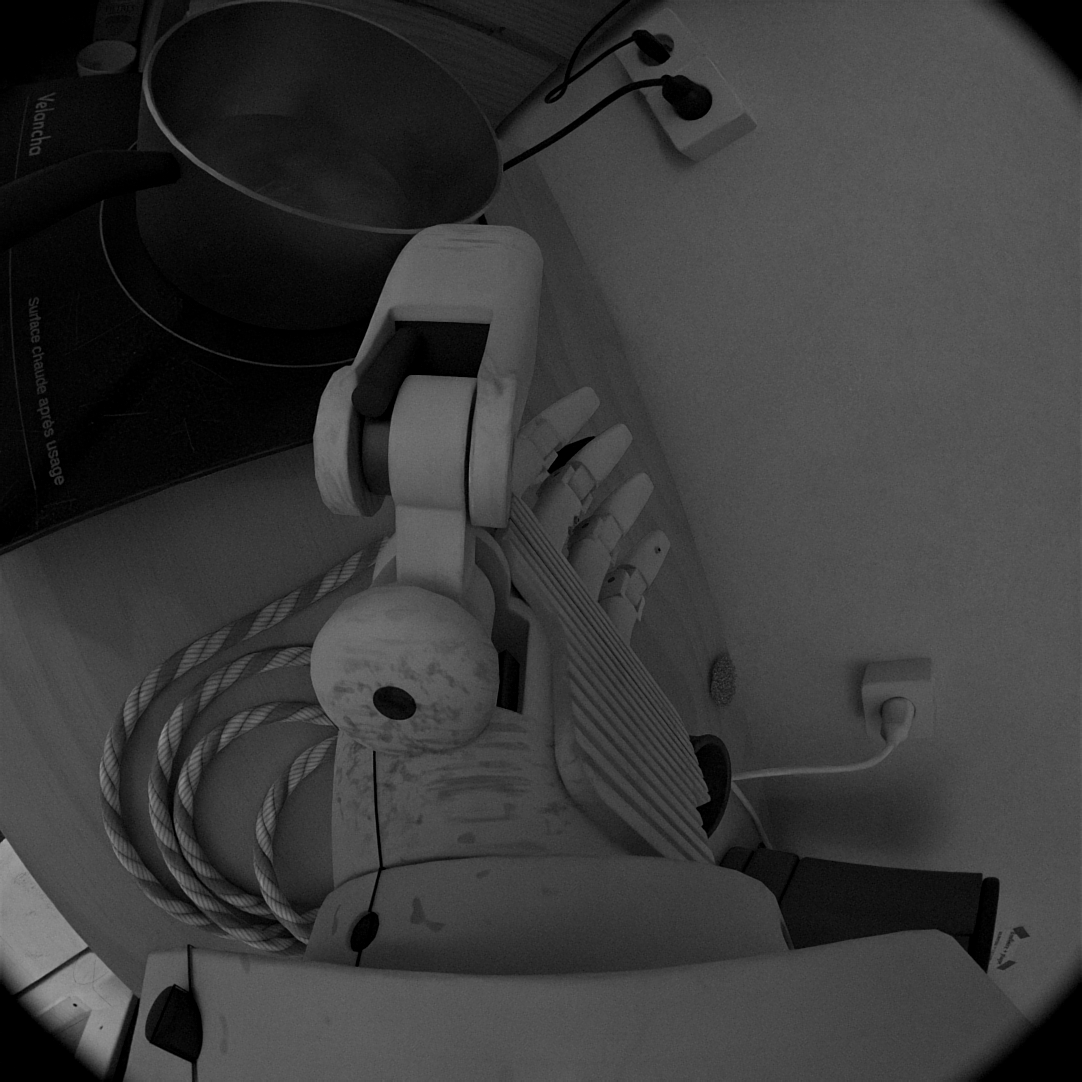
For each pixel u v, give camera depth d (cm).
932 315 30.2
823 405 40.3
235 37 12.6
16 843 10.8
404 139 23.0
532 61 37.1
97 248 13.7
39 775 12.8
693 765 8.9
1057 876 28.9
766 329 41.3
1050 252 20.5
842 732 49.3
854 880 34.8
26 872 27.0
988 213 23.0
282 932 18.0
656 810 5.4
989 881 25.0
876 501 39.6
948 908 25.5
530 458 14.0
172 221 12.8
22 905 24.7
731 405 46.9
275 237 13.6
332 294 18.3
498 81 39.2
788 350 40.7
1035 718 31.4
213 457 17.4
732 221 38.9
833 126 28.4
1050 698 30.0
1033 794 31.9
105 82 12.3
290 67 16.8
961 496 33.5
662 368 50.7
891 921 28.1
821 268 35.4
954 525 34.7
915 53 19.8
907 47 19.9
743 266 40.2
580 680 5.7
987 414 29.6
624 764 5.2
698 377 48.2
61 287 12.6
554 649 6.1
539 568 7.0
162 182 10.3
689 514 55.1
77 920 11.5
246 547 22.7
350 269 16.8
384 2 23.8
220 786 19.1
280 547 24.0
